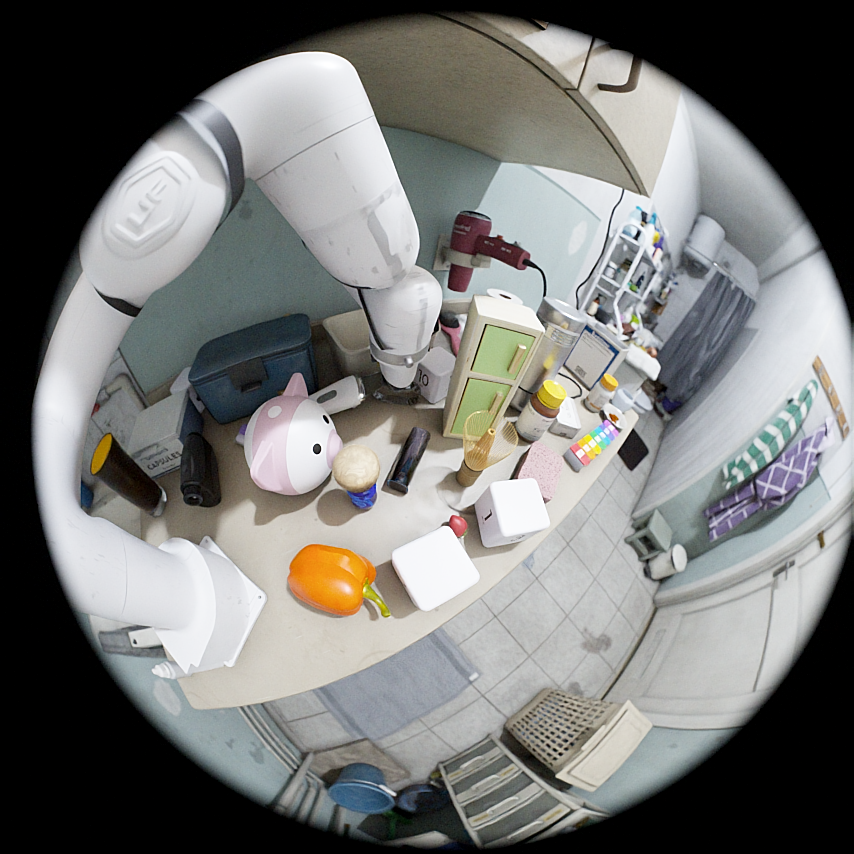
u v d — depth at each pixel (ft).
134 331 0.454
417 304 0.668
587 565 3.682
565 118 0.257
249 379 0.881
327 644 0.560
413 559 0.661
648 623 2.822
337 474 0.682
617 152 0.334
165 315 0.612
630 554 3.914
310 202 0.241
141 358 0.589
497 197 1.378
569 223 1.940
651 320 7.746
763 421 1.511
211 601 0.353
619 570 3.656
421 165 0.928
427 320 0.748
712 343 4.938
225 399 0.878
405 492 1.004
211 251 0.619
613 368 1.740
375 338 0.789
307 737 0.950
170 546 0.374
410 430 1.236
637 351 2.938
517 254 1.126
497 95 0.227
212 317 0.901
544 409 1.152
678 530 3.435
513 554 0.934
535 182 1.338
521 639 2.734
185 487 0.534
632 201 1.904
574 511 4.406
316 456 0.732
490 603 3.086
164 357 0.751
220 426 0.961
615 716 0.779
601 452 1.448
